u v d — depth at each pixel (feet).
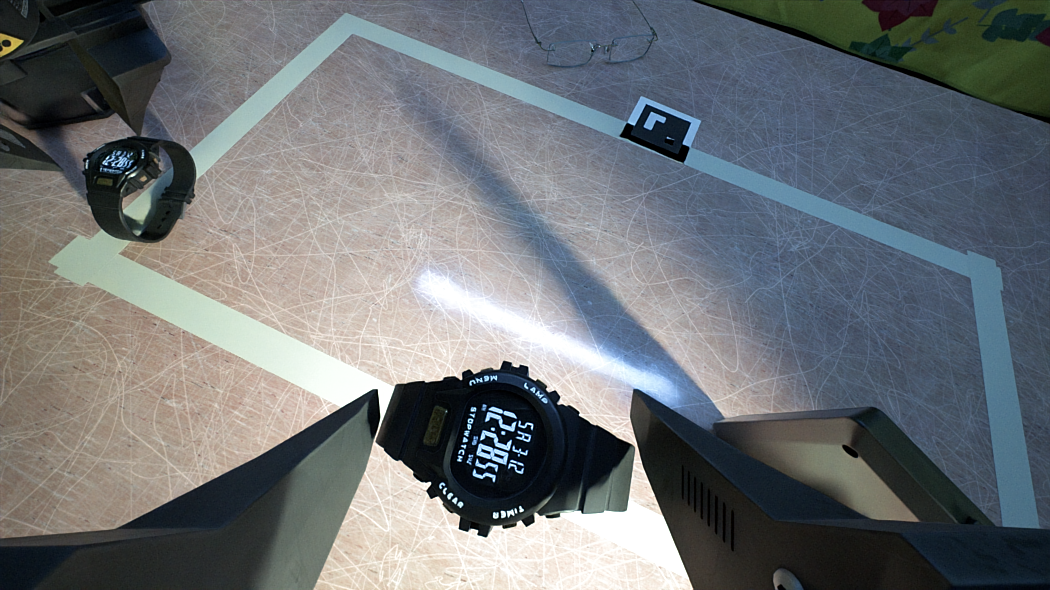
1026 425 1.008
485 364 0.948
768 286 1.116
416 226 1.094
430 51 1.407
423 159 1.197
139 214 1.031
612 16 1.600
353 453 0.335
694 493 0.288
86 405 0.833
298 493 0.266
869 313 1.108
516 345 0.975
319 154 1.169
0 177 1.041
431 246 1.071
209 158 1.126
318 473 0.288
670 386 0.966
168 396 0.855
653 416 0.345
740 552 0.245
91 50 0.628
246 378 0.885
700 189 1.247
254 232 1.041
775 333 1.055
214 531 0.202
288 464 0.263
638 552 0.810
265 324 0.940
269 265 1.005
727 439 0.846
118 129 1.141
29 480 0.769
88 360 0.871
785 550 0.211
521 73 1.403
